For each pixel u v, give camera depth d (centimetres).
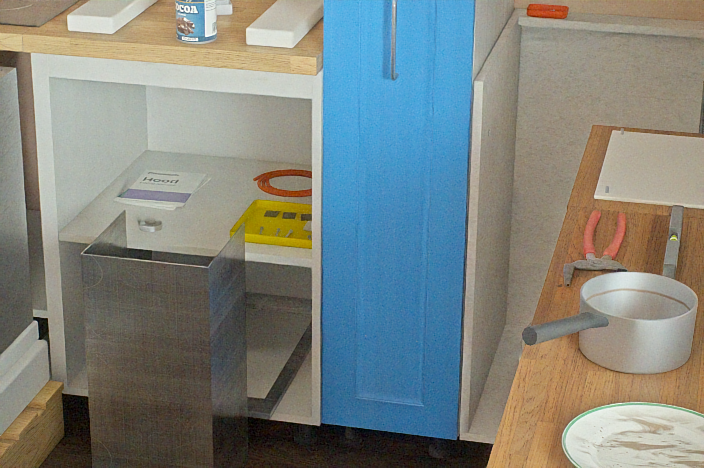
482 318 358.1
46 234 357.3
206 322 322.9
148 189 379.0
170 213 367.8
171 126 404.3
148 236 355.5
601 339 201.4
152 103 403.2
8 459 340.6
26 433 348.5
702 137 282.8
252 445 367.1
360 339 351.0
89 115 367.7
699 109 372.5
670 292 209.6
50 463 358.9
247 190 381.4
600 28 365.0
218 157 401.6
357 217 340.1
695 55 368.2
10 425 346.8
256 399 363.4
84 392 370.3
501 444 185.3
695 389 198.0
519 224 392.8
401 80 327.6
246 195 378.5
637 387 198.3
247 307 409.8
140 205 371.8
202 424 331.9
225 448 342.7
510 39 358.1
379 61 327.2
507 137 369.9
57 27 342.1
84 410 378.5
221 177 389.0
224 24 345.6
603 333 200.9
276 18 337.2
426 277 341.5
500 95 350.9
